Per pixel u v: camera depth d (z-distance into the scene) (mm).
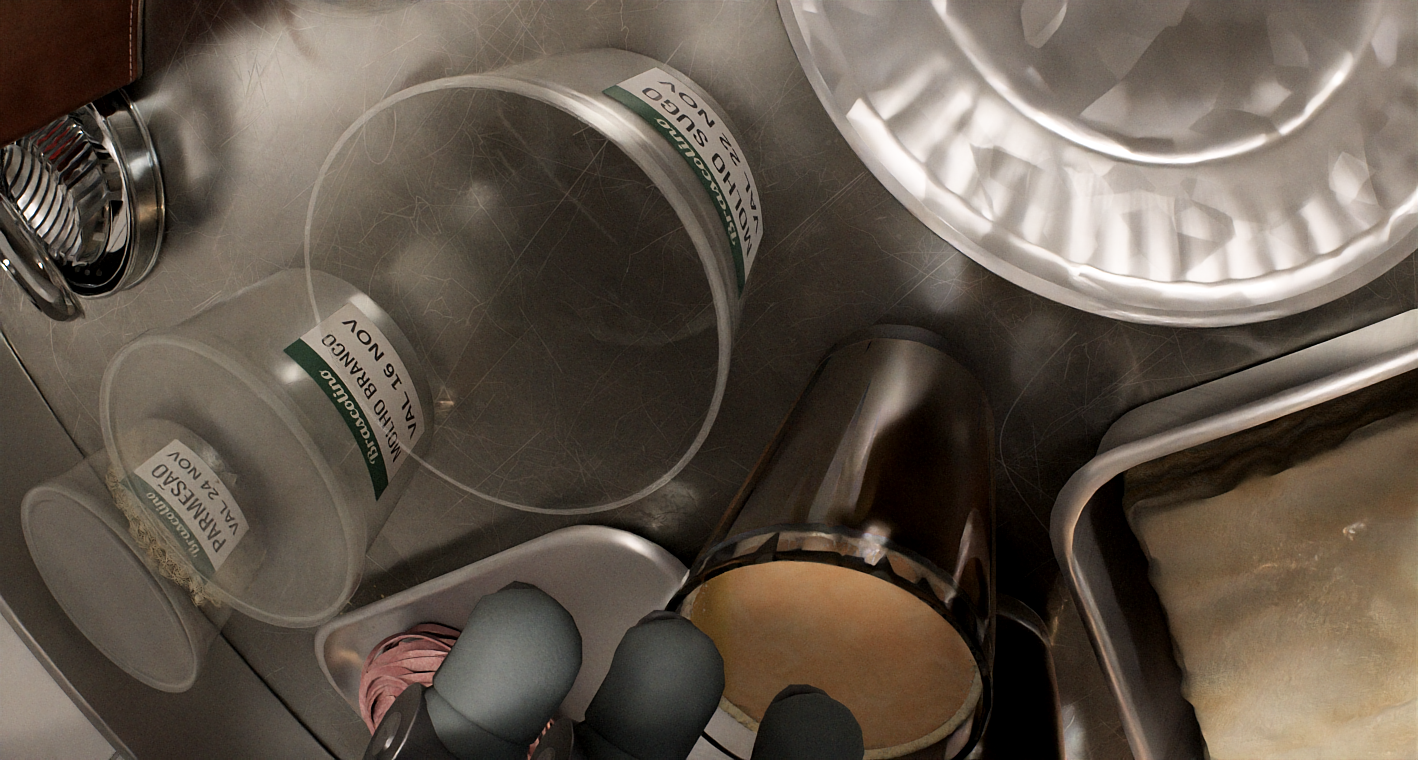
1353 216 200
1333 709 264
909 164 227
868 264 286
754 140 277
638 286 314
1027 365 286
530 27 278
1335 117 212
